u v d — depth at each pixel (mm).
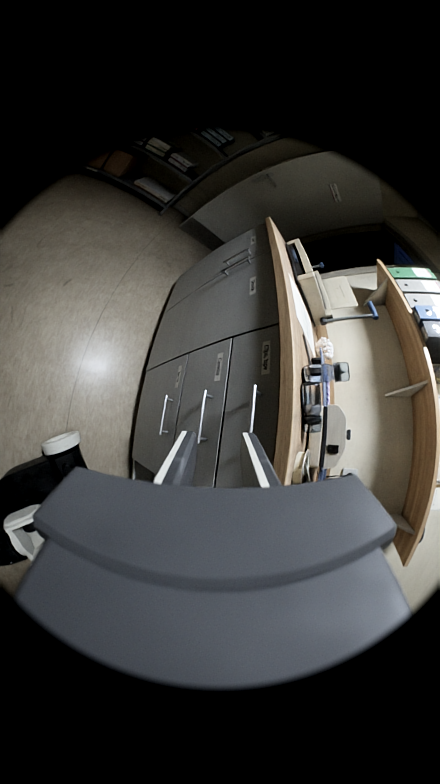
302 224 826
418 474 306
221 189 663
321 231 836
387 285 403
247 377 384
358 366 673
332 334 792
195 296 671
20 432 378
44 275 344
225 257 604
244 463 87
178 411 546
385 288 431
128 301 794
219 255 653
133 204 559
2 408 300
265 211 766
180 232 1012
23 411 396
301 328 402
